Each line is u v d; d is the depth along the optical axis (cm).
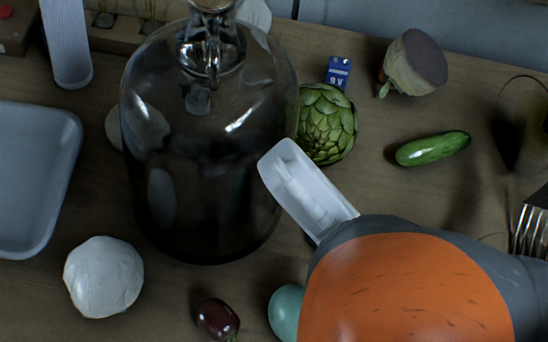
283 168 55.1
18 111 83.7
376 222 49.2
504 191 87.7
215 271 79.0
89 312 71.7
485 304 37.7
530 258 43.6
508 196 87.3
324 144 79.1
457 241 41.3
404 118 91.9
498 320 37.7
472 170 88.8
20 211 80.2
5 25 90.5
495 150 90.7
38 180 82.4
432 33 105.2
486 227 84.8
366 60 96.3
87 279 71.0
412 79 88.5
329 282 39.8
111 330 74.5
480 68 97.6
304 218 56.7
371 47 97.6
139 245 79.8
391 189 86.4
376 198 85.5
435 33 105.1
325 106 79.8
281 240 81.7
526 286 40.6
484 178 88.4
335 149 80.6
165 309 76.3
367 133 90.2
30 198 81.1
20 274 76.6
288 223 82.8
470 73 97.0
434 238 41.3
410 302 36.4
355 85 94.0
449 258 39.4
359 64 95.9
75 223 80.4
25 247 77.1
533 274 41.6
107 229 80.4
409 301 36.5
